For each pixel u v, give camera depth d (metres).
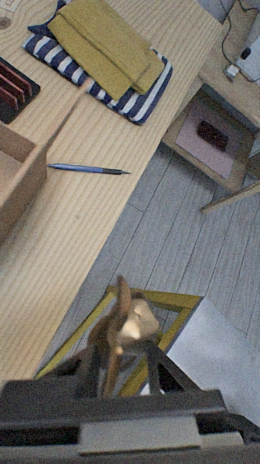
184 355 0.432
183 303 0.517
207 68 0.785
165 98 0.457
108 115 0.400
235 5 0.938
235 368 0.467
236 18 0.918
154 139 0.427
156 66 0.419
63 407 0.078
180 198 1.545
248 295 1.596
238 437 0.073
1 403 0.081
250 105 0.831
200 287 1.465
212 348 0.456
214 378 0.445
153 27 0.486
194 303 0.483
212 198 1.656
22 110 0.346
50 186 0.339
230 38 0.872
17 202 0.267
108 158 0.384
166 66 0.447
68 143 0.363
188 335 0.443
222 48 0.835
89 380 0.106
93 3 0.372
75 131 0.371
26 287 0.301
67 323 1.140
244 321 1.539
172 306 0.564
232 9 0.922
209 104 1.374
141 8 0.485
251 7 0.985
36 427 0.076
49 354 1.084
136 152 0.406
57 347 1.102
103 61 0.379
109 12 0.396
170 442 0.069
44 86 0.367
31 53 0.370
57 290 0.315
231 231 1.654
